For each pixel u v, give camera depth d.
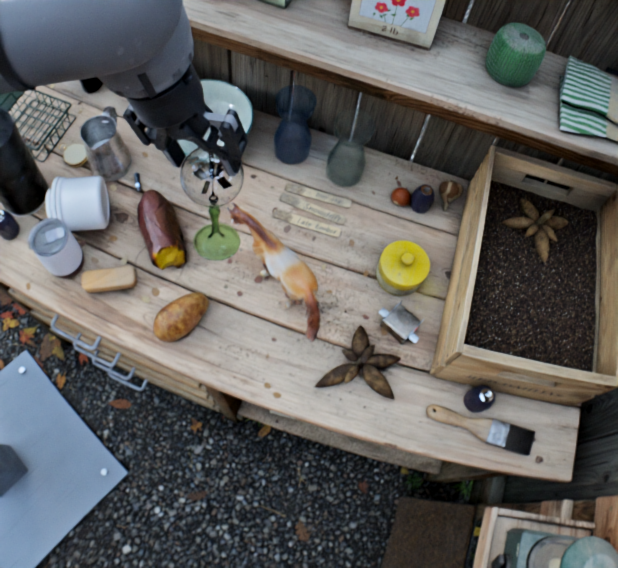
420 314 0.876
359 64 0.709
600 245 0.950
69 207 0.775
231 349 0.771
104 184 0.852
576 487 0.814
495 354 0.696
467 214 0.968
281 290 0.857
